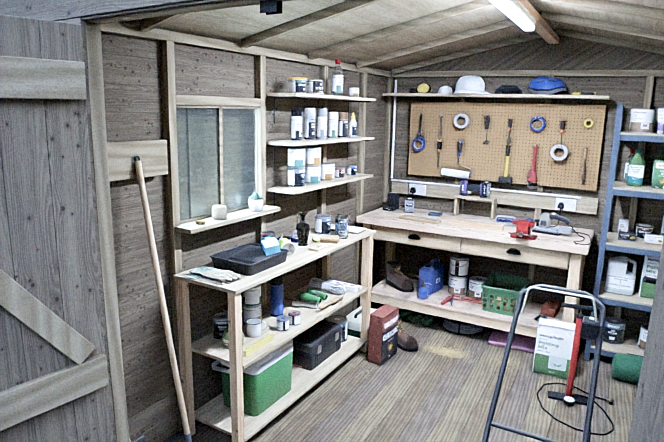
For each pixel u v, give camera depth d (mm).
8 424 1176
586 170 3717
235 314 2332
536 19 2811
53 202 1218
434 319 4260
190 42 2396
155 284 2452
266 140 3067
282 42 2890
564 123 3713
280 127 3173
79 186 1265
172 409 2649
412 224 3853
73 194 1256
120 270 2265
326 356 3337
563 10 2912
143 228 2350
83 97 1221
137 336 2392
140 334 2407
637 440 685
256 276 2496
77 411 1340
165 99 2337
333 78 3386
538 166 3885
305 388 2987
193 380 2764
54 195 1217
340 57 3547
